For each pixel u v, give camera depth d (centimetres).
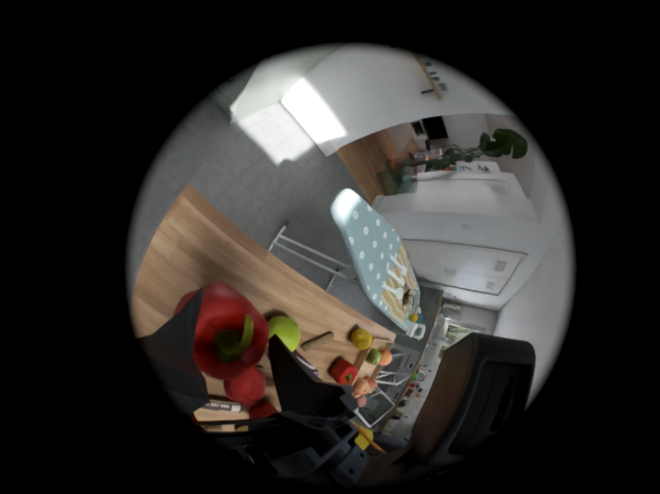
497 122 97.3
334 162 136.6
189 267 13.8
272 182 96.3
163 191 34.9
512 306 147.7
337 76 47.2
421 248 195.7
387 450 17.3
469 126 206.2
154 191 28.7
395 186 242.5
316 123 93.5
